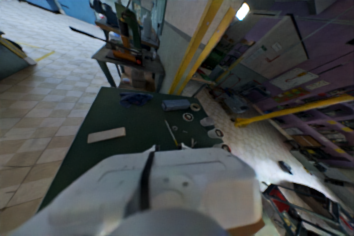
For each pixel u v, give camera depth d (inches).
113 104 15.08
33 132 27.82
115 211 2.01
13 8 68.84
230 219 2.26
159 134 14.63
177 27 20.79
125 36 22.96
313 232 37.43
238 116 95.58
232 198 2.27
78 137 10.31
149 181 2.31
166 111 18.96
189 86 98.88
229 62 180.86
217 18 11.91
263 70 101.40
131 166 3.51
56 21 81.33
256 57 80.46
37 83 38.20
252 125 93.96
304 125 97.19
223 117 81.34
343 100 40.37
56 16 88.16
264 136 87.53
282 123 120.25
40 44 54.27
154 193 2.39
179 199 2.38
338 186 67.38
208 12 11.14
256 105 138.36
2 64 34.13
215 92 100.48
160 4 36.86
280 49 76.15
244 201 2.30
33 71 41.10
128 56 25.08
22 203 19.73
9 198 19.55
